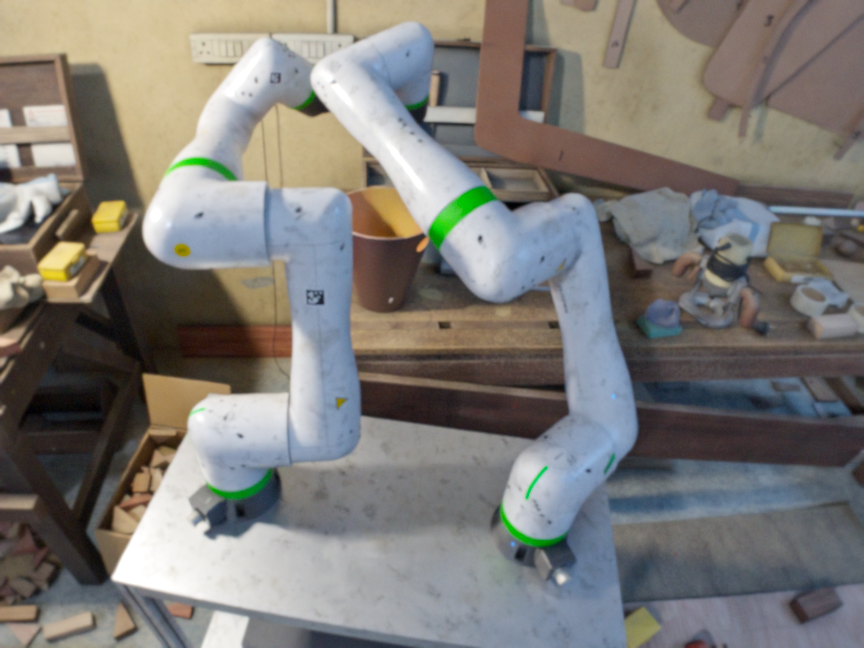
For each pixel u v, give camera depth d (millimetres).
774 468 2189
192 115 1805
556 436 974
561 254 850
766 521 1939
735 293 1449
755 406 2459
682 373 1531
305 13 1633
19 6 1512
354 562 1021
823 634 1600
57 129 1560
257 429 948
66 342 1529
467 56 1738
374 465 1192
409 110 1051
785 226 1775
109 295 1867
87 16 1562
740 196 2129
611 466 978
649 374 1520
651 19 1717
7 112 1545
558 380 1503
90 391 1944
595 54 1784
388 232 1497
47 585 1618
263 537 1045
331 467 1180
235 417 951
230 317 2387
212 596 948
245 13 1615
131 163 1891
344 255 803
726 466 2186
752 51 1777
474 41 1685
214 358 2459
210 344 2424
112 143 1836
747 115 1909
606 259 1751
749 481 2133
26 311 1375
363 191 1428
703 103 1920
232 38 1615
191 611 1614
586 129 1959
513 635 935
